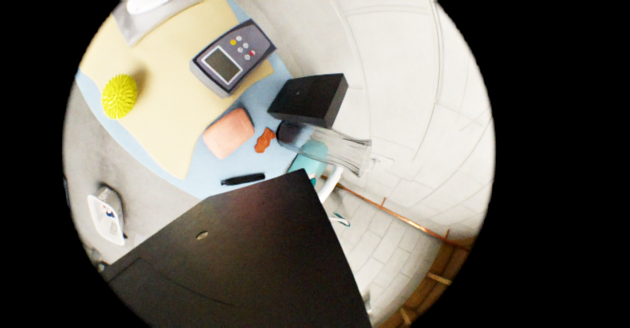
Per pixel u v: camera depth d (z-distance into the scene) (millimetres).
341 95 170
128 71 66
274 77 249
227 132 202
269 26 259
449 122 88
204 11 102
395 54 125
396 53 122
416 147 239
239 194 84
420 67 94
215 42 119
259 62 173
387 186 539
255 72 220
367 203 992
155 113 132
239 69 160
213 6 104
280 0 157
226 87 157
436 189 212
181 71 137
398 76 159
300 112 192
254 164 290
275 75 249
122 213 441
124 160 480
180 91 150
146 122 124
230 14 134
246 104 234
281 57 365
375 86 233
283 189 66
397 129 269
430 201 266
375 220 846
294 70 390
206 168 221
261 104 254
